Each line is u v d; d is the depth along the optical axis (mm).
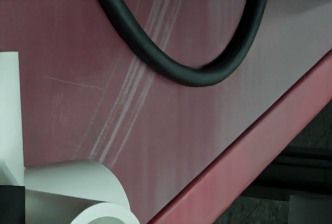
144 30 313
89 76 293
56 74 280
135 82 313
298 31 403
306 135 2208
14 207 121
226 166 368
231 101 365
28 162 275
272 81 390
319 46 421
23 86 270
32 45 270
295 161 776
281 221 2161
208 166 358
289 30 396
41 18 272
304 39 409
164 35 323
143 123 320
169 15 324
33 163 277
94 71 295
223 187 369
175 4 326
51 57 278
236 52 353
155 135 326
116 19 294
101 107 300
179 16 329
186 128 342
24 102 271
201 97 347
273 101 393
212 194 363
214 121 357
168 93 329
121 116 309
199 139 350
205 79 335
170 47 327
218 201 367
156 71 322
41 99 276
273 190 798
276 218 2138
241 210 2001
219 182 366
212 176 361
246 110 376
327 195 764
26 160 275
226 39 356
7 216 118
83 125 294
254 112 381
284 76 398
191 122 344
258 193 810
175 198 342
